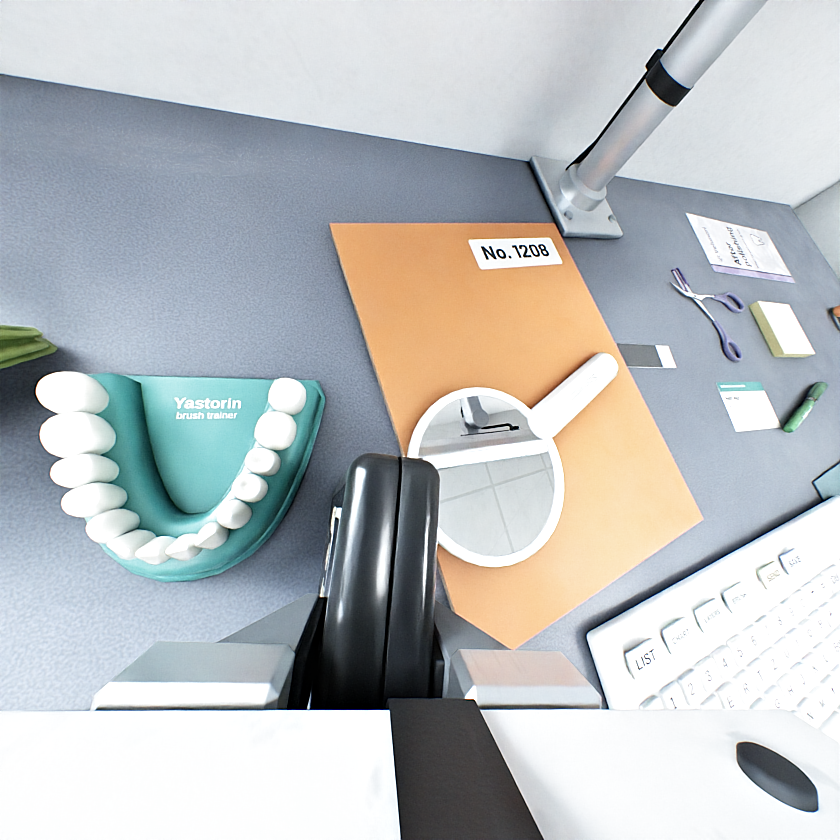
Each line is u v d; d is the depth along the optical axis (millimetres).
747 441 312
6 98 185
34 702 119
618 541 219
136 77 206
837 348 446
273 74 223
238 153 225
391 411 195
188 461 148
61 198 178
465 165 304
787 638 230
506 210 303
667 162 399
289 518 165
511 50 246
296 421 155
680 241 395
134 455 134
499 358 236
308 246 220
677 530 239
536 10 227
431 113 273
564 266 295
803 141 428
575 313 279
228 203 210
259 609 149
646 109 255
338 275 220
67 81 200
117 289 172
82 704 123
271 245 211
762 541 260
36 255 165
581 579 201
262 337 190
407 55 232
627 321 310
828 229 559
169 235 191
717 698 196
